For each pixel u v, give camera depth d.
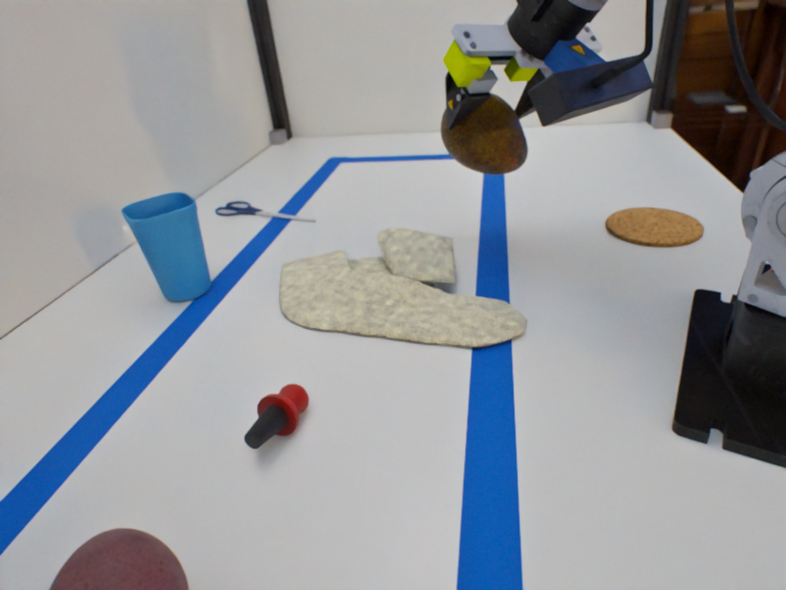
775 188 0.287
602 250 0.539
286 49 1.015
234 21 0.913
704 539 0.262
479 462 0.316
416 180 0.788
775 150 2.097
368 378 0.394
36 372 0.441
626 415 0.338
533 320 0.441
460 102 0.423
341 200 0.742
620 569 0.253
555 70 0.405
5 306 0.499
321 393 0.384
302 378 0.401
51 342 0.480
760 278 0.331
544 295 0.474
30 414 0.394
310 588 0.258
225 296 0.526
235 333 0.465
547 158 0.824
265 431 0.323
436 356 0.410
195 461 0.338
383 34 0.967
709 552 0.256
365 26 0.966
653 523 0.272
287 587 0.260
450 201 0.699
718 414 0.320
